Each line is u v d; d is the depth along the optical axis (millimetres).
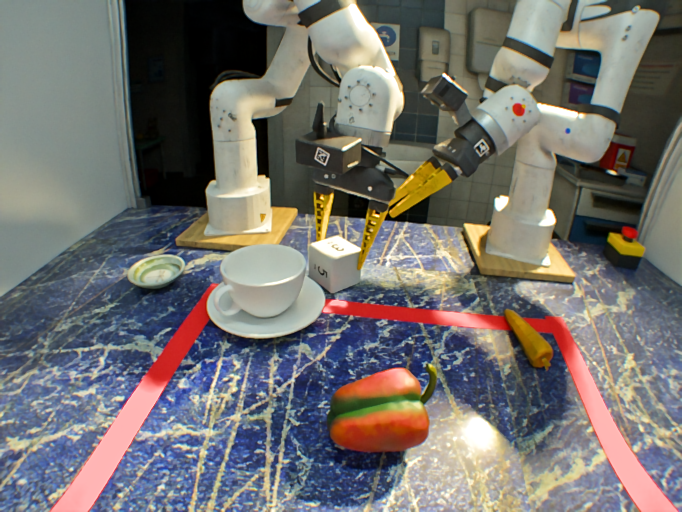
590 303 531
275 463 304
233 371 407
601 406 339
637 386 360
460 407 363
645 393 349
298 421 349
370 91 440
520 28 436
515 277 604
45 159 568
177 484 272
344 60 453
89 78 638
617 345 432
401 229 774
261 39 8133
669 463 276
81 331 444
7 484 250
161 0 3112
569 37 469
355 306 527
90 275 576
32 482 252
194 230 709
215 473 288
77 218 686
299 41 603
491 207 1742
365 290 565
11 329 428
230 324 458
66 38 555
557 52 1331
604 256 695
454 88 454
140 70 3516
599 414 329
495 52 1288
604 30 420
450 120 1582
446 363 425
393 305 531
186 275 589
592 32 435
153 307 507
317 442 327
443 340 463
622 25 399
